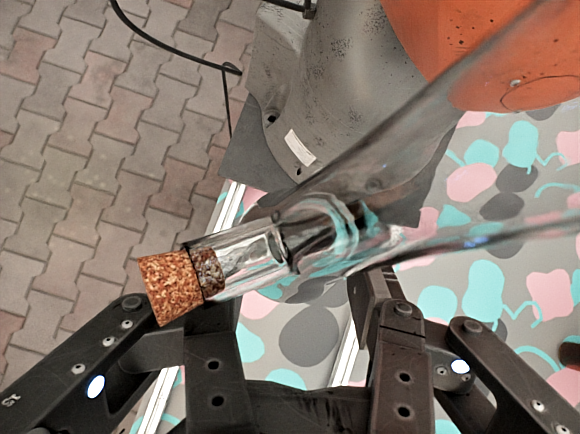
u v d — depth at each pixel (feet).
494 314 1.858
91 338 0.293
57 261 4.335
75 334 0.295
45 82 4.560
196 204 4.611
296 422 0.248
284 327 1.726
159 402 1.563
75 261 4.361
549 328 1.885
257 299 1.726
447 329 0.350
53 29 4.648
